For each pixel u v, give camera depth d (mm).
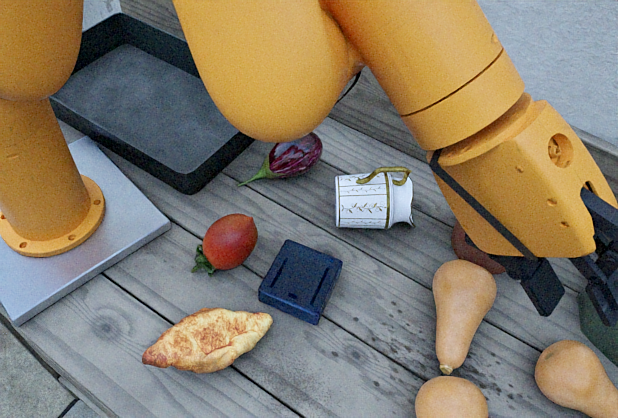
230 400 473
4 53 314
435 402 424
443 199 657
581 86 528
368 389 489
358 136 727
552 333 540
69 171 514
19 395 1266
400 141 698
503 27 536
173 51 782
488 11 534
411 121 303
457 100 278
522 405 487
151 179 646
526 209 303
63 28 344
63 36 347
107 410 489
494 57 276
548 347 489
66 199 522
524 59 546
